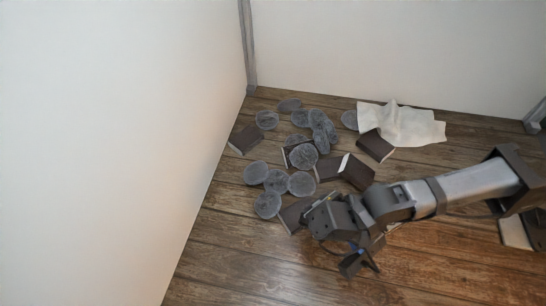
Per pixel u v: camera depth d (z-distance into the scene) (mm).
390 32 827
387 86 976
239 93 990
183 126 624
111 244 453
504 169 465
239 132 928
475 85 902
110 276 463
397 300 655
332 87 1030
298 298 662
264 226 766
